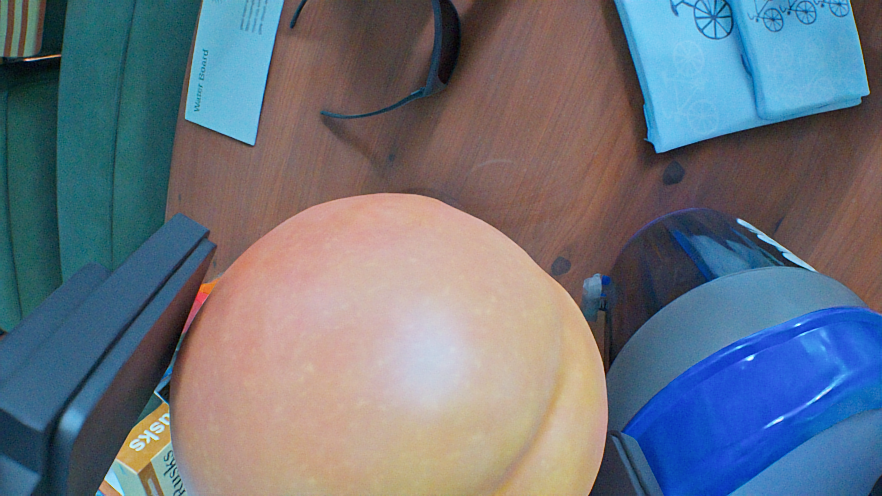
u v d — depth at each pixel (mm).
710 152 324
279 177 451
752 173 317
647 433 152
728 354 137
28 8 392
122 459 483
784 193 313
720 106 300
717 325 157
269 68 415
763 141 307
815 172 298
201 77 440
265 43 406
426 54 369
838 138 283
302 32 393
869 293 307
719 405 127
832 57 255
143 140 511
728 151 319
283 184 452
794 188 308
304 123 423
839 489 128
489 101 367
